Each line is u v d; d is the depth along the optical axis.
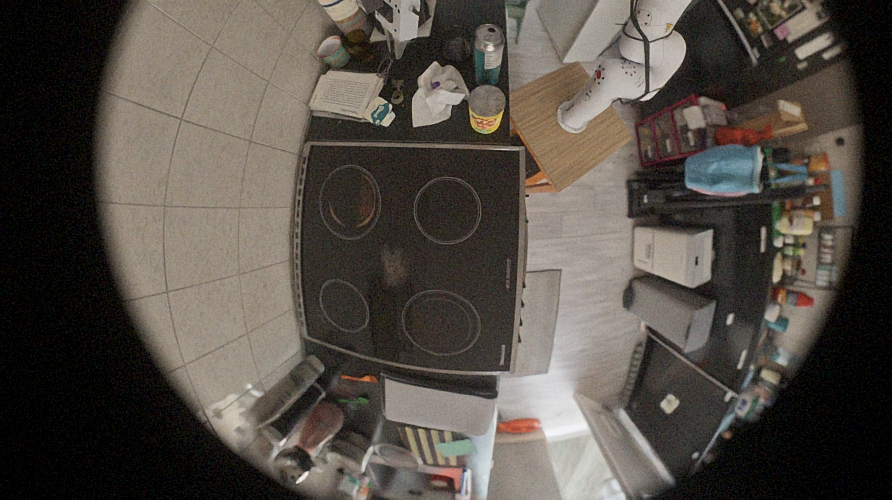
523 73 1.535
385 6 0.280
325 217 0.409
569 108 0.594
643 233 1.139
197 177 0.175
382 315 0.362
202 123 0.182
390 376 0.325
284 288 0.342
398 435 0.272
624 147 1.411
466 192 0.427
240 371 0.140
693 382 0.474
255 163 0.308
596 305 1.152
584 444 0.762
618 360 1.021
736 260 0.561
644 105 1.382
